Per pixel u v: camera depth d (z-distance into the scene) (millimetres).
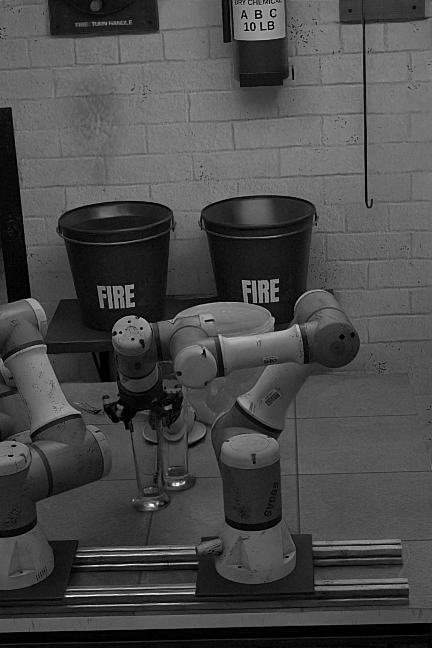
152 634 2081
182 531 2305
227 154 3318
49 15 3196
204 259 3410
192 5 3199
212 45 3229
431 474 2463
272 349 2009
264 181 3338
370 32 3208
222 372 2008
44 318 2202
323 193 3344
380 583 2058
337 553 2161
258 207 3320
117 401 2244
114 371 3521
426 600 2058
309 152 3310
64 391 2933
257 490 2028
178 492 2445
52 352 3162
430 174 3319
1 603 2075
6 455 2056
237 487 2032
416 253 3389
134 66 3252
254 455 2020
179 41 3228
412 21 3196
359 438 2626
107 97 3279
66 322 3281
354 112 3273
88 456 2124
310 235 3176
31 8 3213
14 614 2080
